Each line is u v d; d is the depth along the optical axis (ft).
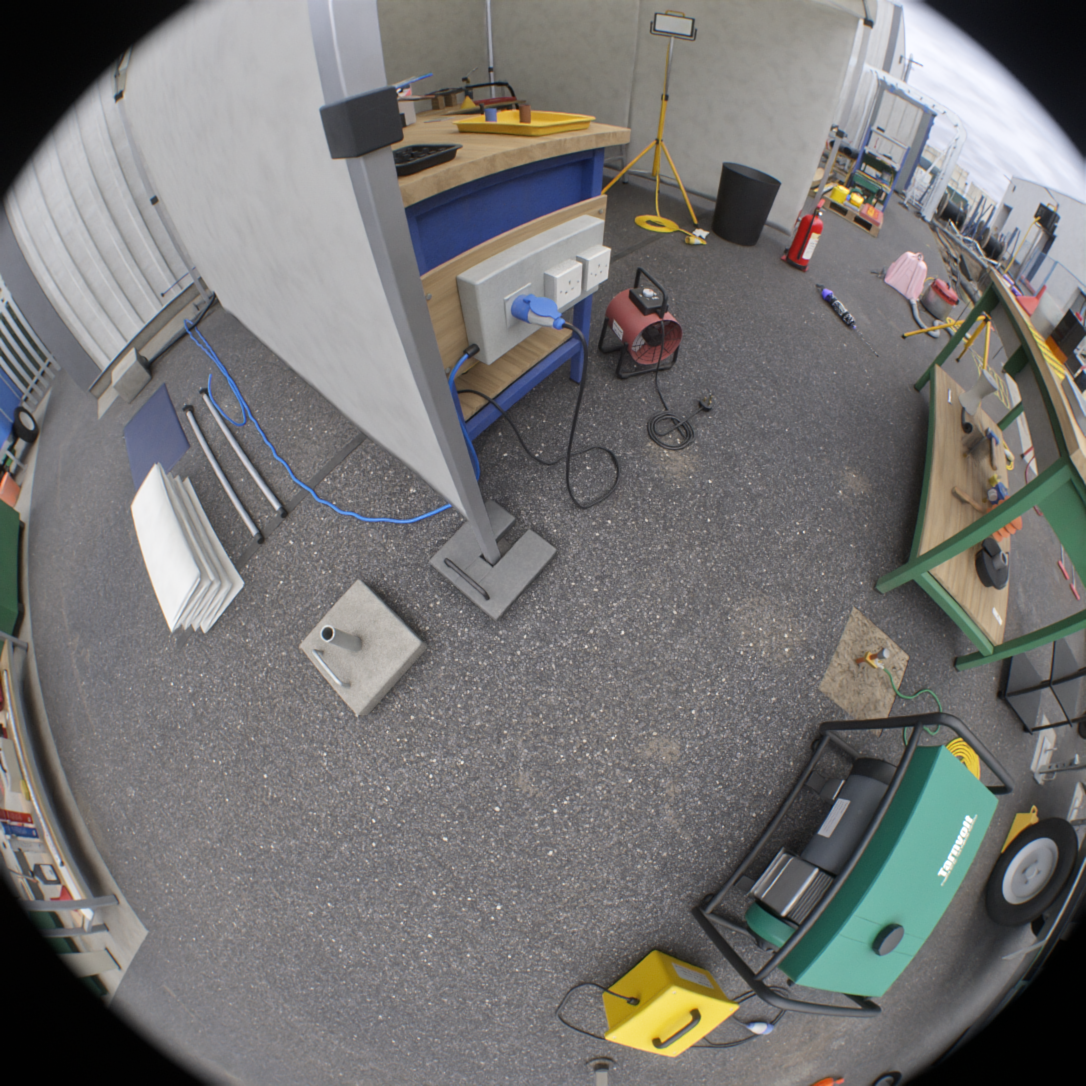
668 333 4.289
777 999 0.875
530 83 6.157
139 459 4.223
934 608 3.426
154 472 3.383
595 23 3.729
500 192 1.952
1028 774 2.238
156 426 4.490
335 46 0.301
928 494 3.259
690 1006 1.419
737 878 2.364
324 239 1.389
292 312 2.549
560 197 2.343
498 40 4.911
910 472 4.197
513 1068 1.403
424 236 1.826
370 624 3.158
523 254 2.149
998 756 2.524
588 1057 1.516
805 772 2.738
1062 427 1.090
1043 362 1.334
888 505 3.967
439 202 1.632
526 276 2.282
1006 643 2.358
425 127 2.112
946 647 3.225
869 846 1.459
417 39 3.908
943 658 3.176
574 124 1.720
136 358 4.520
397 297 1.146
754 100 4.130
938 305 6.024
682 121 5.553
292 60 0.425
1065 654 2.011
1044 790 1.973
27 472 4.459
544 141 1.603
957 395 4.033
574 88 5.882
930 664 3.163
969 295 12.395
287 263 1.847
